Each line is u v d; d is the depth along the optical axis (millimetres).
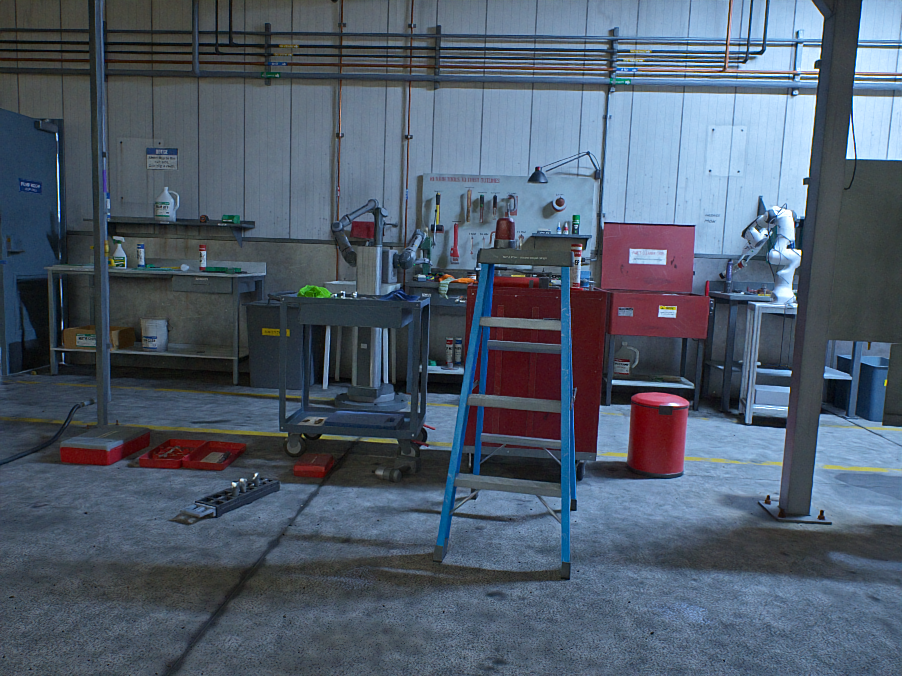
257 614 2157
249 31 5920
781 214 5020
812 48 5636
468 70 5874
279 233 6164
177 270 6006
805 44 5637
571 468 3077
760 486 3603
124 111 6152
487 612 2222
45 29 6054
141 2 6031
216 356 5682
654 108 5787
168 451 3704
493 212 5959
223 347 6200
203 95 6079
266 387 5644
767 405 4958
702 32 5689
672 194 5854
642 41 5735
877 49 5597
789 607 2329
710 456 4133
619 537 2867
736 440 4536
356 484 3397
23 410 4617
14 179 5694
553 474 3673
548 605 2281
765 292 5301
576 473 3564
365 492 3289
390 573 2467
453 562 2574
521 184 5913
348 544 2698
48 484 3235
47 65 6161
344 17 5906
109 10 6061
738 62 5633
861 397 5391
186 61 5986
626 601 2328
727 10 5655
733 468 3906
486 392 3517
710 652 2041
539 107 5861
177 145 6148
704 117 5763
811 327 3071
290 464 3674
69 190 6275
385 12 5875
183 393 5336
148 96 6119
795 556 2744
